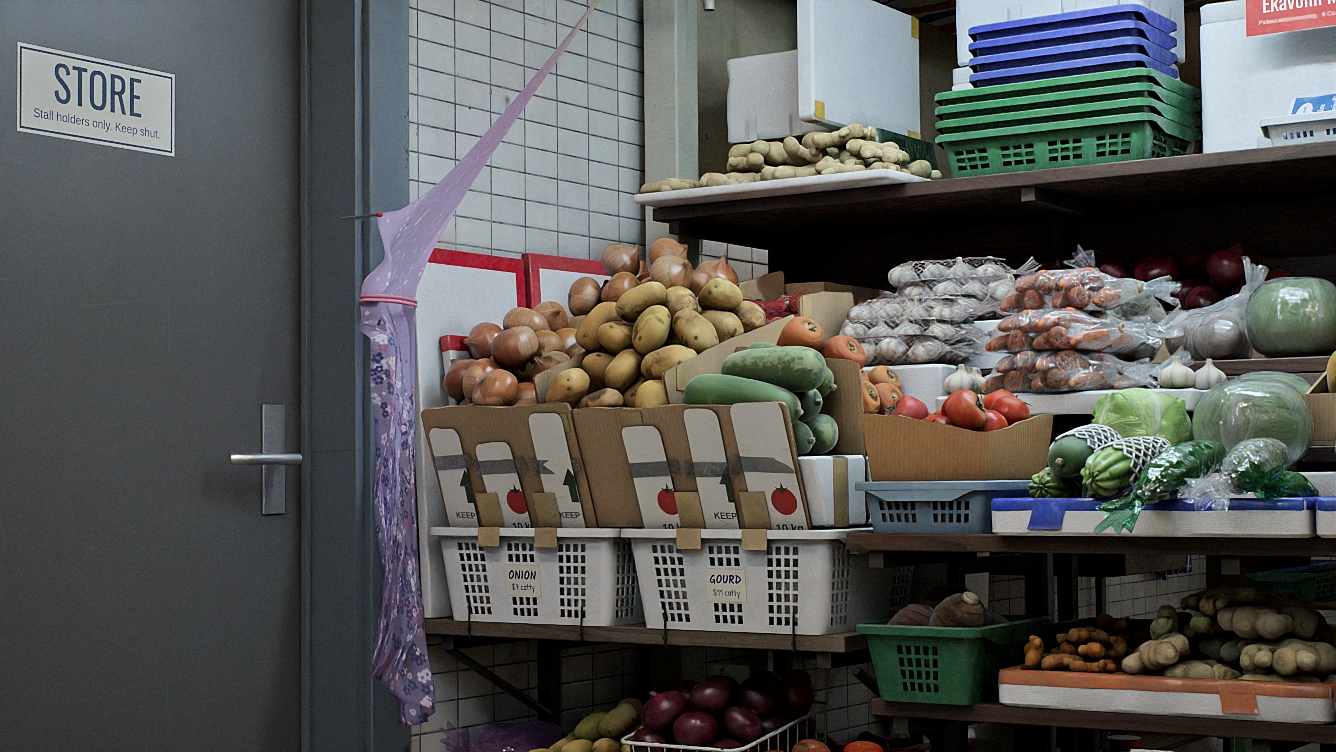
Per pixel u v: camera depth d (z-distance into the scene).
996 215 3.858
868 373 3.311
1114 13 3.440
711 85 4.311
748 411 2.975
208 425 3.231
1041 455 3.036
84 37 3.052
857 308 3.481
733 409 2.989
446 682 3.528
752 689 3.177
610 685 3.930
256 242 3.333
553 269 3.783
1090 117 3.422
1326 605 3.520
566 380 3.160
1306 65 3.364
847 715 4.701
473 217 3.635
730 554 3.065
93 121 3.059
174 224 3.187
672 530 3.104
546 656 3.665
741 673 3.489
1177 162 3.312
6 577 2.900
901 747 3.640
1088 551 2.751
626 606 3.246
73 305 3.017
